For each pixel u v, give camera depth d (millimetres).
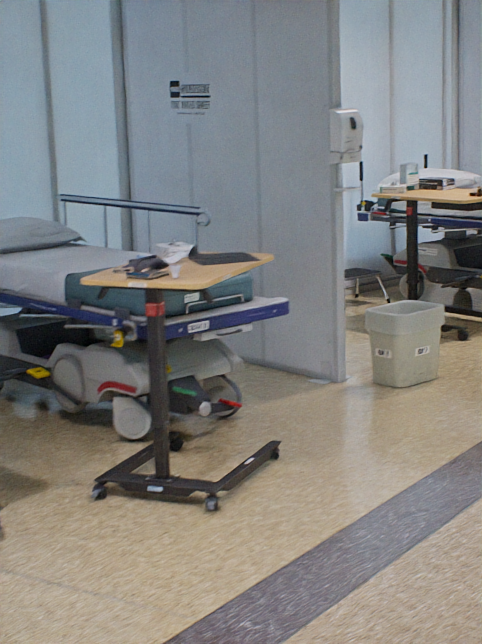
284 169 6901
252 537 4659
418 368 6736
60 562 4485
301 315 6976
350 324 8324
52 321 6724
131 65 7756
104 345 5949
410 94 9542
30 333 6642
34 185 7505
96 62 7685
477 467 5366
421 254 8918
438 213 8693
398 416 6162
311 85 6654
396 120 9476
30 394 6803
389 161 9481
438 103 9760
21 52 7342
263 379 6961
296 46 6694
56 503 5091
